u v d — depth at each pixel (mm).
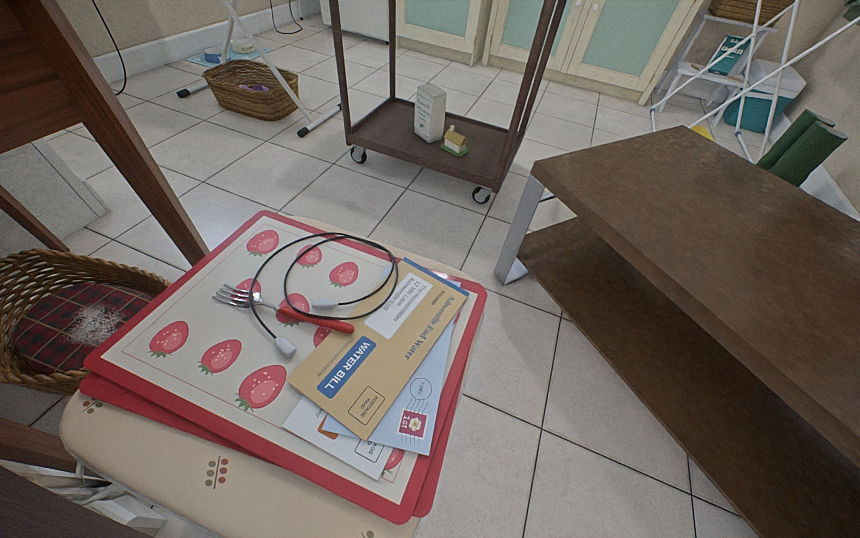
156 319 391
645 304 902
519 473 753
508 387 880
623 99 2270
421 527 673
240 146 1463
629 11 1934
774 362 492
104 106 394
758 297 575
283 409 342
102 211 1116
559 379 909
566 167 788
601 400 883
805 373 485
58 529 137
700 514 737
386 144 1361
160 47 1859
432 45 2400
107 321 821
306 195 1297
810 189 1667
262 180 1329
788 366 490
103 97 388
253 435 324
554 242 1026
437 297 443
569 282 925
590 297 898
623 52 2073
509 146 1121
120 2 1649
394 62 1477
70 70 361
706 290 574
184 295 416
